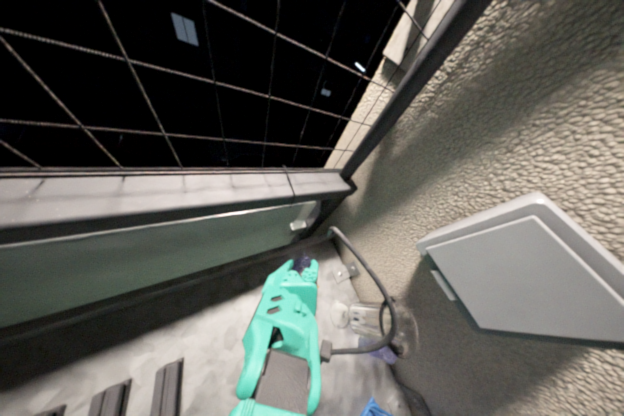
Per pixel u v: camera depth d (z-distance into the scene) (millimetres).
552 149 99
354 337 267
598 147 86
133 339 168
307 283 156
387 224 226
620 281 64
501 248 93
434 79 149
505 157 118
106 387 145
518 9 101
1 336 118
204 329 197
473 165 135
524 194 113
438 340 187
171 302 198
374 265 263
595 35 81
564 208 99
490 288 100
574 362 103
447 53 117
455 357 173
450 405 186
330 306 279
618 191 82
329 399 208
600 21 79
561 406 110
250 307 230
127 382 148
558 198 100
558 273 76
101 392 133
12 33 56
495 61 114
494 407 147
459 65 132
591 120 86
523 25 100
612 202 84
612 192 84
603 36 79
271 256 256
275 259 285
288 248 267
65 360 143
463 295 114
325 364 229
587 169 90
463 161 141
